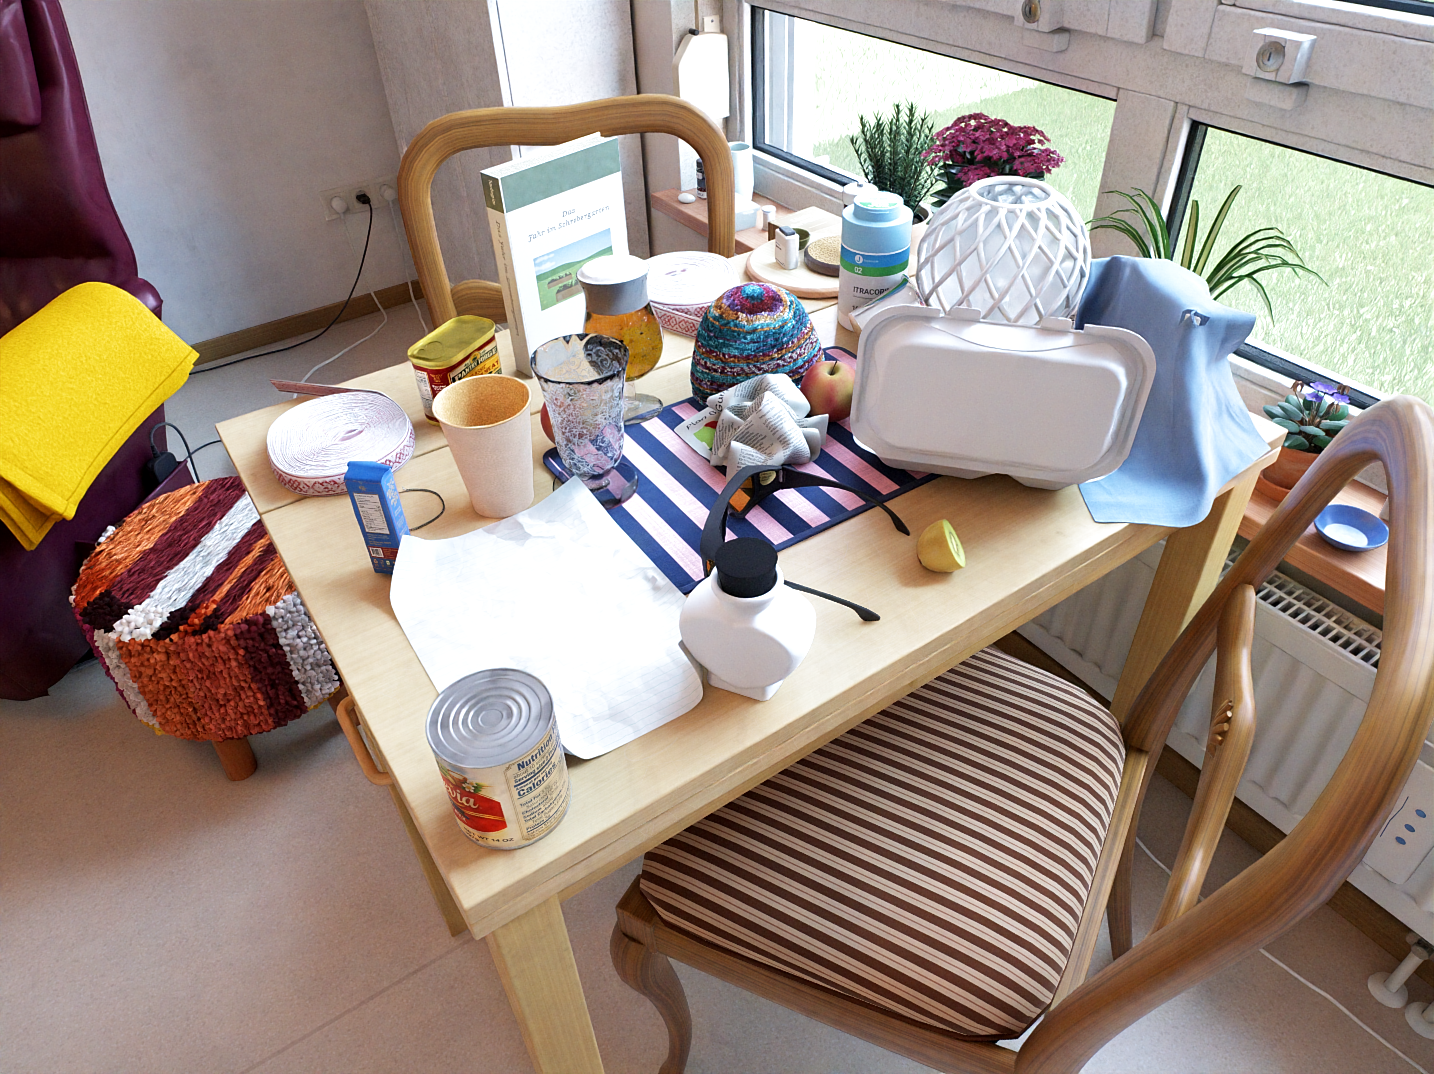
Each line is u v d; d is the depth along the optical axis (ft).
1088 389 2.567
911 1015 2.735
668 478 3.104
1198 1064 3.944
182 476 5.794
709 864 2.985
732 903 2.909
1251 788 4.203
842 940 2.798
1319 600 3.819
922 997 2.702
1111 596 4.492
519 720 2.002
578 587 2.732
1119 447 2.727
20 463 4.511
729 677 2.369
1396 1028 4.015
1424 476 2.078
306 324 9.254
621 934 3.161
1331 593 3.892
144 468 5.687
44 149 5.102
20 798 5.188
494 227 3.331
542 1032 2.474
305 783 5.207
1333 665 3.642
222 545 4.824
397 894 4.679
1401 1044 3.964
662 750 2.283
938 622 2.576
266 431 3.432
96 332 4.966
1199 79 3.931
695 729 2.328
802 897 2.881
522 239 3.344
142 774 5.288
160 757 5.375
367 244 8.905
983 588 2.671
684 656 2.509
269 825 5.007
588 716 2.368
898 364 2.650
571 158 3.348
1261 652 3.919
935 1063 2.797
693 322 3.822
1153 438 3.112
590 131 4.579
